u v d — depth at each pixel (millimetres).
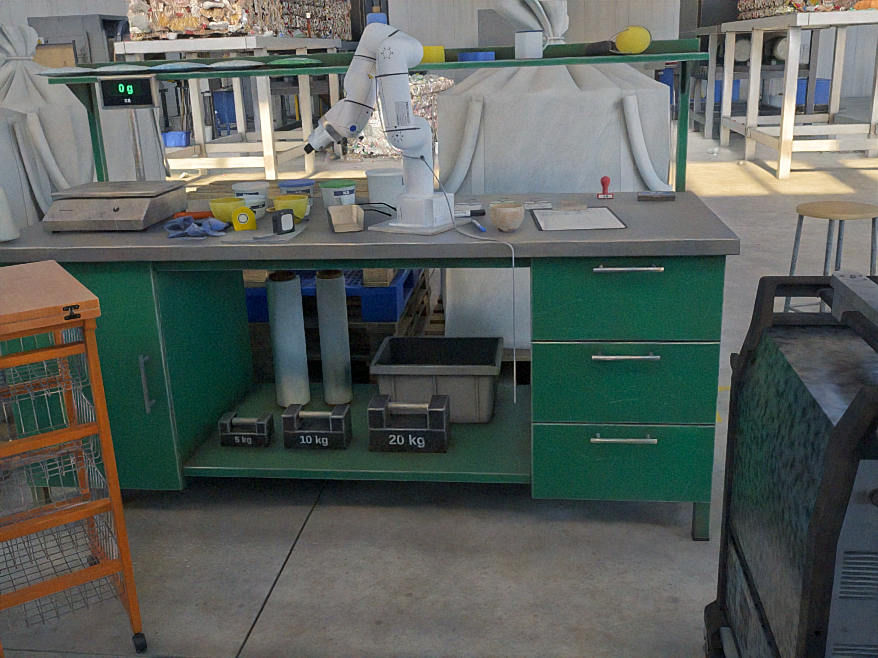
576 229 2281
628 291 2213
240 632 2107
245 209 2407
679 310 2212
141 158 2747
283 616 2161
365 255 2226
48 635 2125
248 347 3112
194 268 2352
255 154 12547
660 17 19072
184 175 10276
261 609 2201
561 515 2574
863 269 5127
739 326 4200
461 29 19639
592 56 2647
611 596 2187
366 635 2078
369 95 2288
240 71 2672
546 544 2427
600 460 2360
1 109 3158
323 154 12200
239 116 11736
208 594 2262
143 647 2034
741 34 12808
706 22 14888
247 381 3101
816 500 1216
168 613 2191
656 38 19209
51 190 3621
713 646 1862
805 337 1593
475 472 2441
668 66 17286
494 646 2022
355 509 2655
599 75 3327
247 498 2747
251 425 2696
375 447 2583
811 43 11655
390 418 2630
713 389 2263
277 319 2827
